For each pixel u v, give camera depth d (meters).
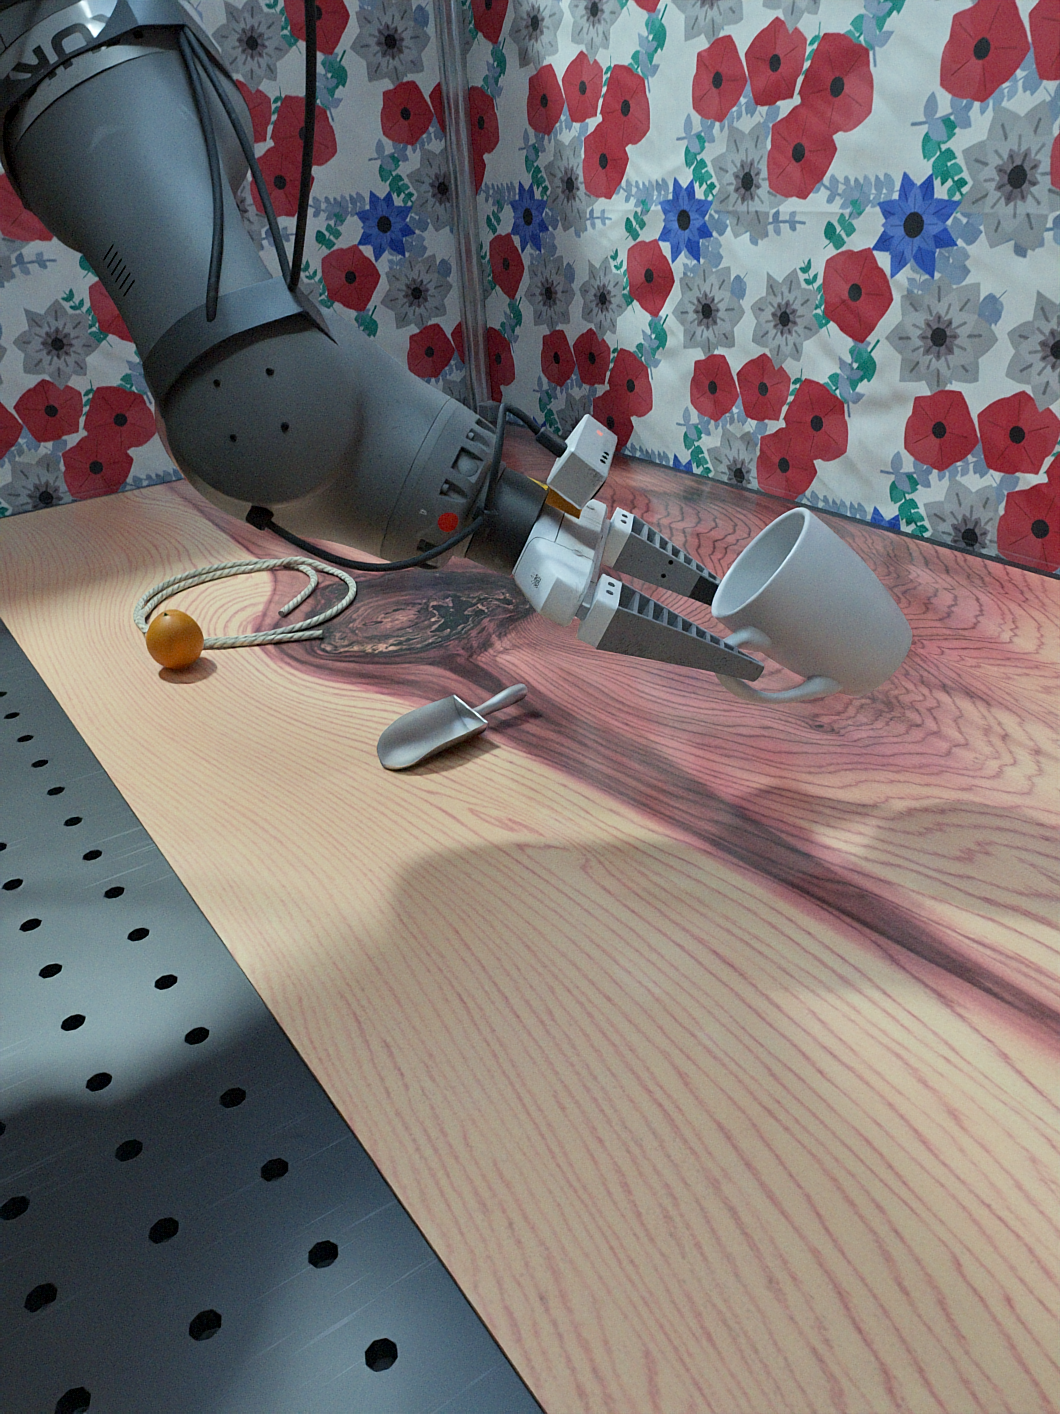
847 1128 0.477
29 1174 0.487
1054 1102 0.482
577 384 1.563
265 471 0.561
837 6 1.039
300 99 1.466
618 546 0.695
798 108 1.111
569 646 0.947
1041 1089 0.489
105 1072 0.539
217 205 0.538
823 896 0.620
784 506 1.255
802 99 1.103
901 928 0.591
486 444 0.617
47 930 0.643
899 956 0.572
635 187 1.341
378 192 1.570
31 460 1.434
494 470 0.597
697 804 0.713
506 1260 0.431
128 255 0.545
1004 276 0.985
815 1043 0.522
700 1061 0.516
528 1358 0.395
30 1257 0.449
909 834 0.668
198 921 0.642
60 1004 0.585
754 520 1.218
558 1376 0.389
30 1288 0.437
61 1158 0.493
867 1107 0.486
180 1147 0.495
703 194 1.253
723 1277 0.419
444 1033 0.543
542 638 0.966
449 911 0.630
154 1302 0.428
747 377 1.284
